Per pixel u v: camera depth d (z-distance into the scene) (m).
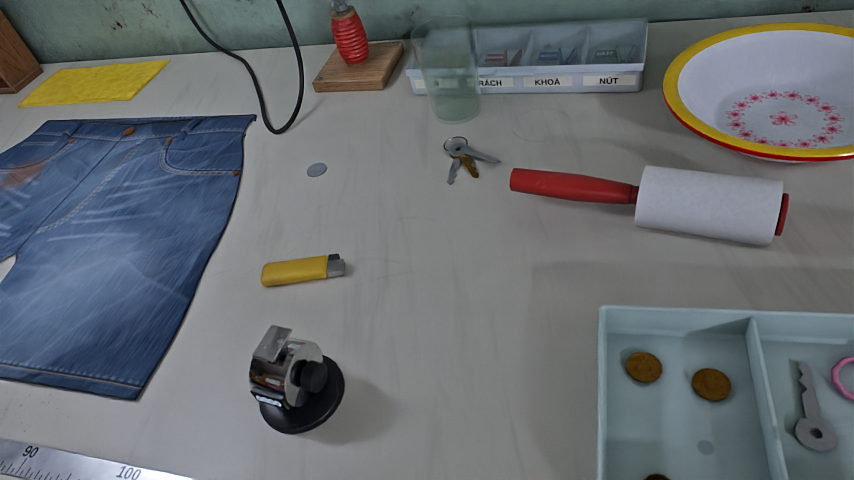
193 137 0.762
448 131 0.667
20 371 0.530
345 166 0.660
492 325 0.469
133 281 0.588
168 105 0.853
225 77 0.880
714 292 0.449
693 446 0.370
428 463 0.400
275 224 0.613
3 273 0.649
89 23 0.983
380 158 0.657
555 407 0.410
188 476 0.429
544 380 0.426
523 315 0.470
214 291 0.561
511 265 0.509
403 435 0.418
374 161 0.655
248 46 0.935
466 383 0.437
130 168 0.742
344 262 0.544
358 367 0.467
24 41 1.051
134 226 0.653
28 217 0.710
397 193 0.608
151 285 0.578
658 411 0.390
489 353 0.451
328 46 0.883
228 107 0.812
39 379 0.518
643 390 0.402
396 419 0.428
